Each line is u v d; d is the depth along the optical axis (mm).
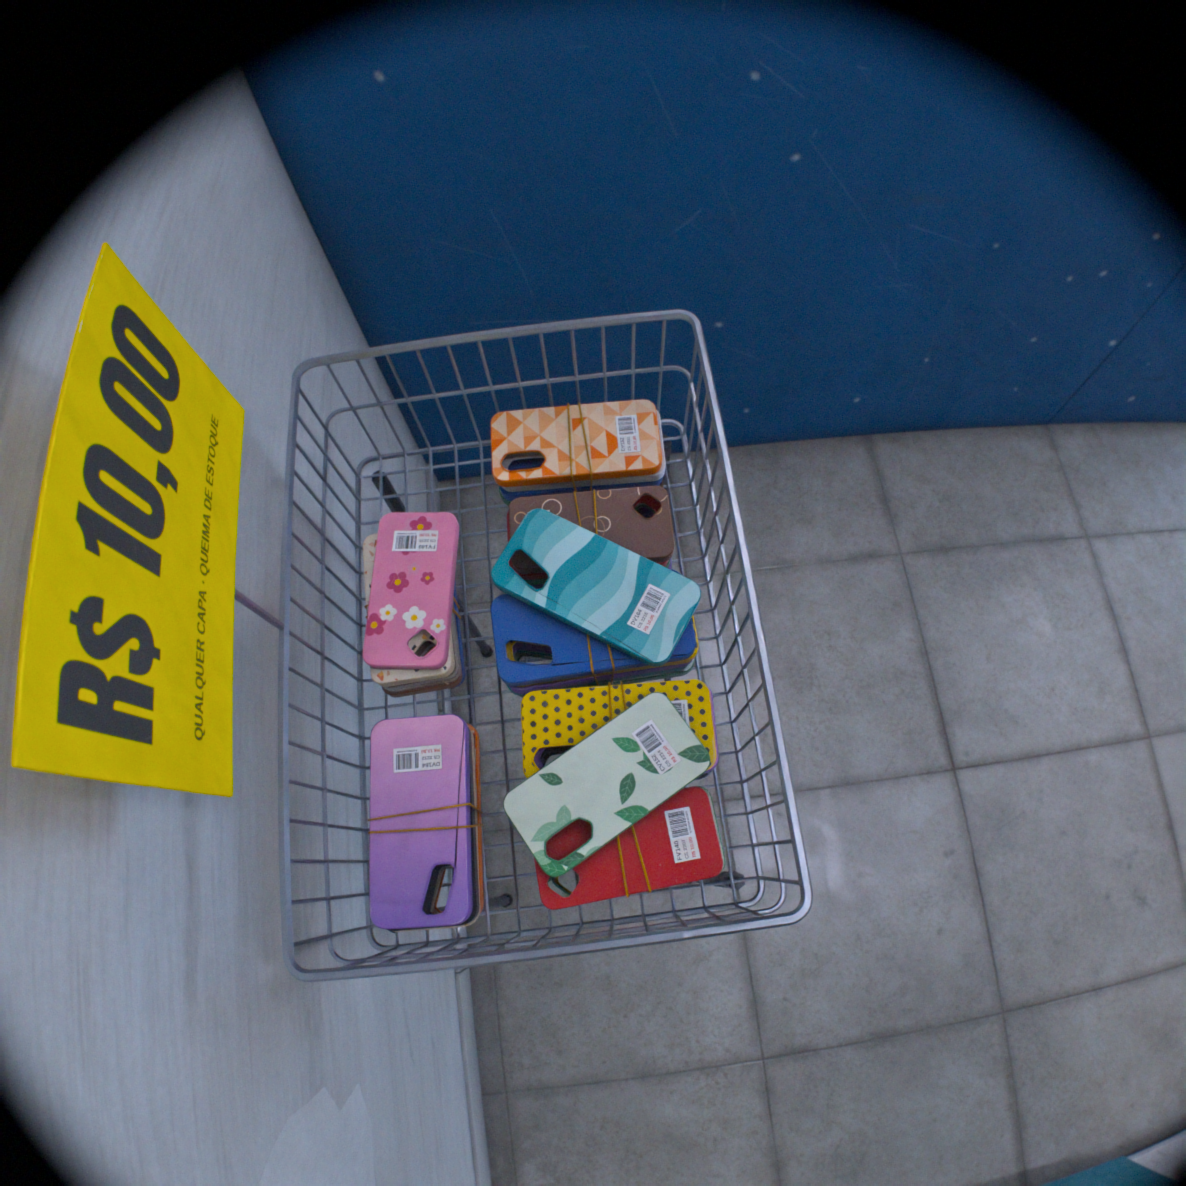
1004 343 1111
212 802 463
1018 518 1320
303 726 631
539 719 518
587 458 577
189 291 477
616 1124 1045
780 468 1349
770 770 1192
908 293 984
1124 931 1109
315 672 673
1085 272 940
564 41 580
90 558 258
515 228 806
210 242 508
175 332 329
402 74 587
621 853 492
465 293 899
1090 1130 1021
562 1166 1027
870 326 1053
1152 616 1264
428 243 808
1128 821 1160
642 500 579
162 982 375
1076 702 1219
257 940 495
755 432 1320
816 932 1120
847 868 1147
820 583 1283
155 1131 337
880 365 1153
